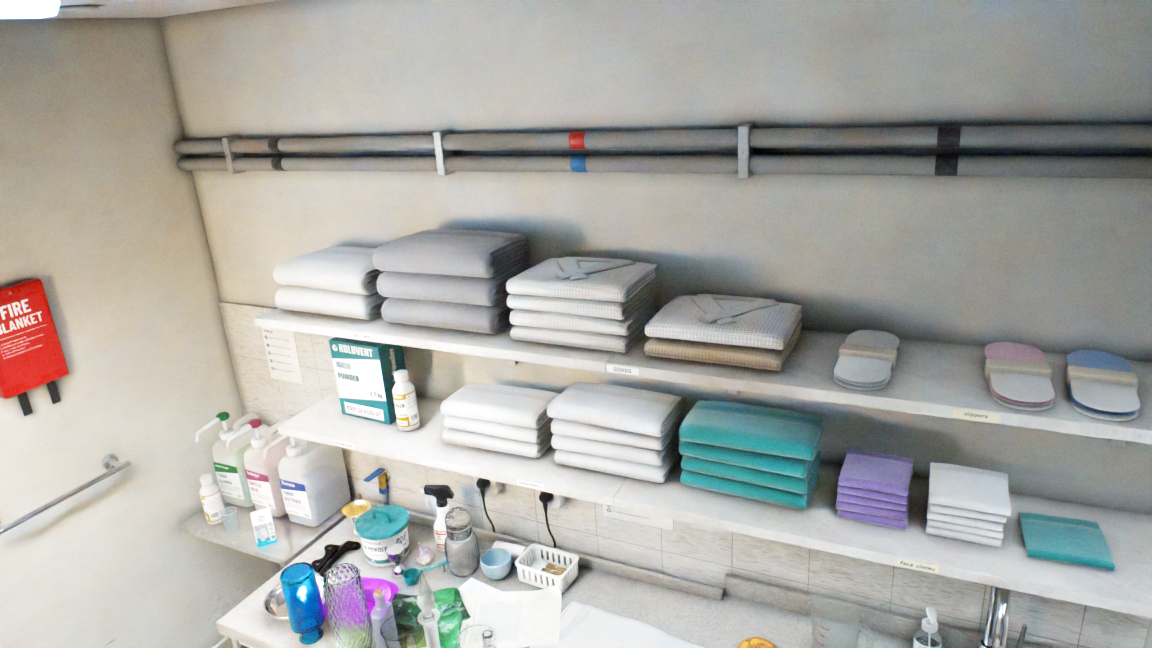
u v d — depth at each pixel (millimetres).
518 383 2183
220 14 2241
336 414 2282
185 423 2568
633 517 2138
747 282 1784
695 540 2071
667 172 1746
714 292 1828
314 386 2564
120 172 2291
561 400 1876
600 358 1678
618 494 1773
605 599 2076
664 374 1598
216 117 2383
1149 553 1441
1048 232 1476
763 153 1673
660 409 1793
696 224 1794
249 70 2260
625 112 1784
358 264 2014
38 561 2161
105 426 2314
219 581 2745
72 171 2162
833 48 1543
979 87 1451
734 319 1609
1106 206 1419
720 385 1548
